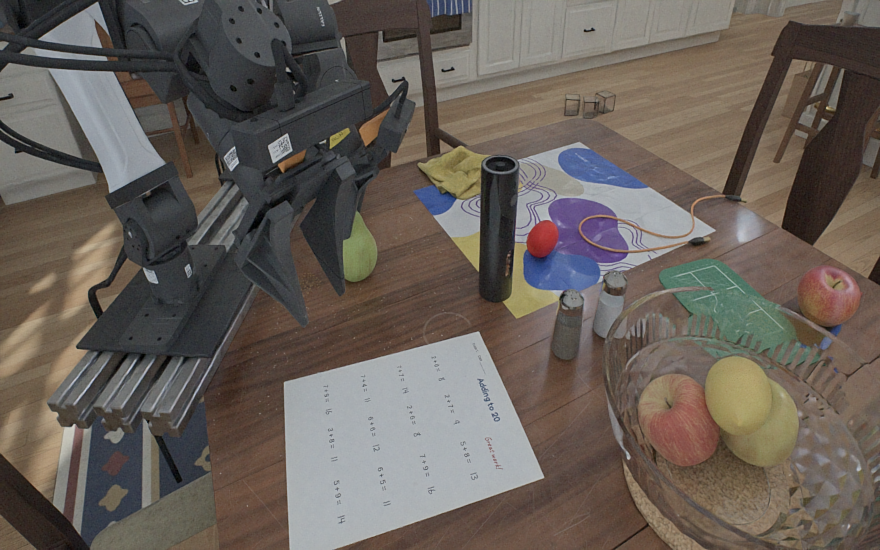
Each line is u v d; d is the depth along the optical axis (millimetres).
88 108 551
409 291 775
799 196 1156
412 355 674
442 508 513
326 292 778
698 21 4339
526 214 933
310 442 572
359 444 570
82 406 581
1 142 2448
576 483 531
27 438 1526
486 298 751
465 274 804
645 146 2988
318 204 480
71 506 1351
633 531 490
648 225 897
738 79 3877
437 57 3344
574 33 3774
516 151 1136
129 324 660
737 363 464
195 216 640
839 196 1083
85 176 2764
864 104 1018
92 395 596
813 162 1119
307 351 684
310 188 438
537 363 659
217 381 647
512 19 3484
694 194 978
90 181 2787
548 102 3556
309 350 686
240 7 386
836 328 681
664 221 906
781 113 3347
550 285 777
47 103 2474
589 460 551
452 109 3490
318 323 726
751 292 751
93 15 459
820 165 1107
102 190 2737
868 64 999
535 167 1074
